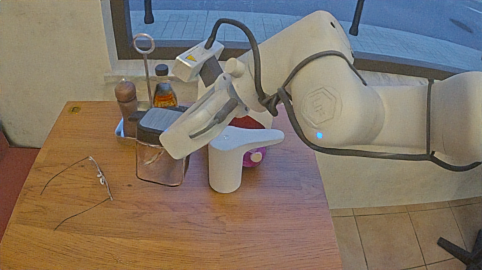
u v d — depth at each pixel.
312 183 0.686
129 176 0.658
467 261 1.246
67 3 0.778
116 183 0.641
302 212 0.627
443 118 0.278
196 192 0.645
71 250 0.509
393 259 1.325
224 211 0.616
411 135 0.332
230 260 0.538
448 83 0.270
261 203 0.637
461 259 1.274
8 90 0.961
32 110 1.036
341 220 1.488
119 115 0.805
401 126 0.340
